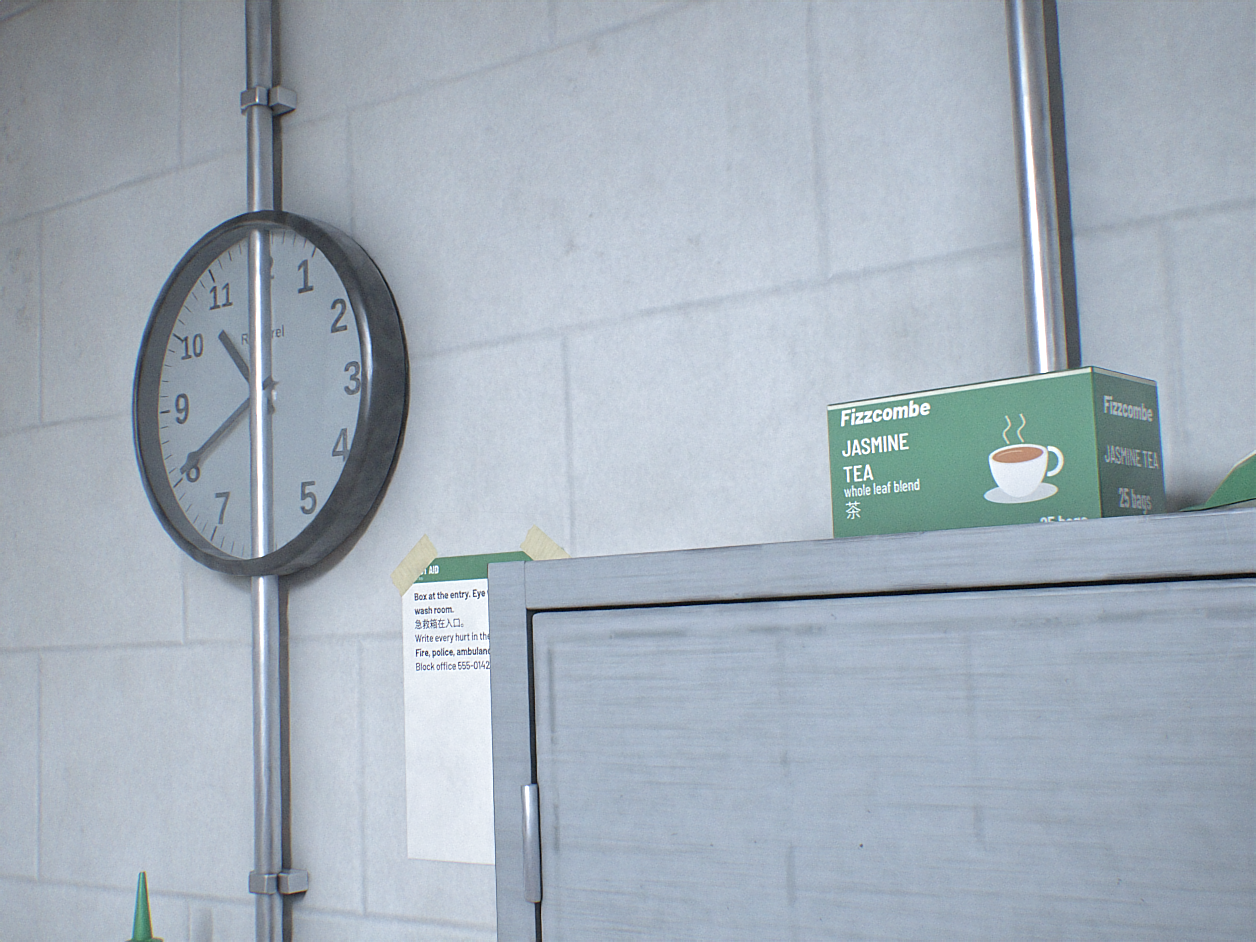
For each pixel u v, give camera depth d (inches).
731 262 38.74
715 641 25.28
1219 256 31.72
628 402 40.35
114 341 53.54
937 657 22.97
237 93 50.51
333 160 47.60
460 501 43.59
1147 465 27.60
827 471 36.75
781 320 37.78
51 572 54.83
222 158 50.75
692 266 39.44
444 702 43.39
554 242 42.18
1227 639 20.56
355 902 44.98
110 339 53.69
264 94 48.32
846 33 37.23
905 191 36.02
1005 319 34.37
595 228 41.37
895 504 28.68
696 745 25.37
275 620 46.78
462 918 42.54
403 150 45.83
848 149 36.99
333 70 47.86
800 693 24.29
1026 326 33.06
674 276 39.75
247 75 48.55
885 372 36.02
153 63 53.27
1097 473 26.14
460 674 43.11
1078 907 21.50
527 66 43.17
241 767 48.26
